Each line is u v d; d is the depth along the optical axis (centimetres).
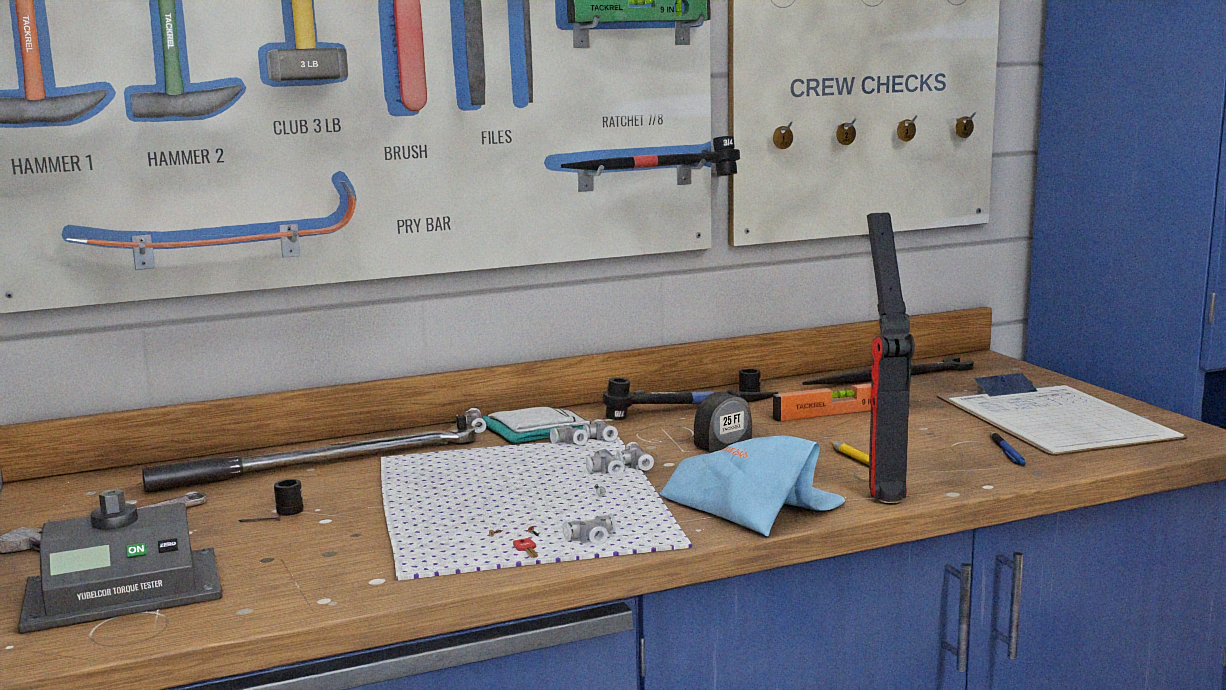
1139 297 201.9
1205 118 185.3
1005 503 155.2
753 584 148.5
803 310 212.6
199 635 123.0
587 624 138.1
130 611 127.9
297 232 170.8
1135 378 204.7
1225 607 180.8
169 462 175.8
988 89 214.1
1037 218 222.9
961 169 215.7
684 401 193.1
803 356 212.3
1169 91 191.2
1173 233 193.6
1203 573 177.4
